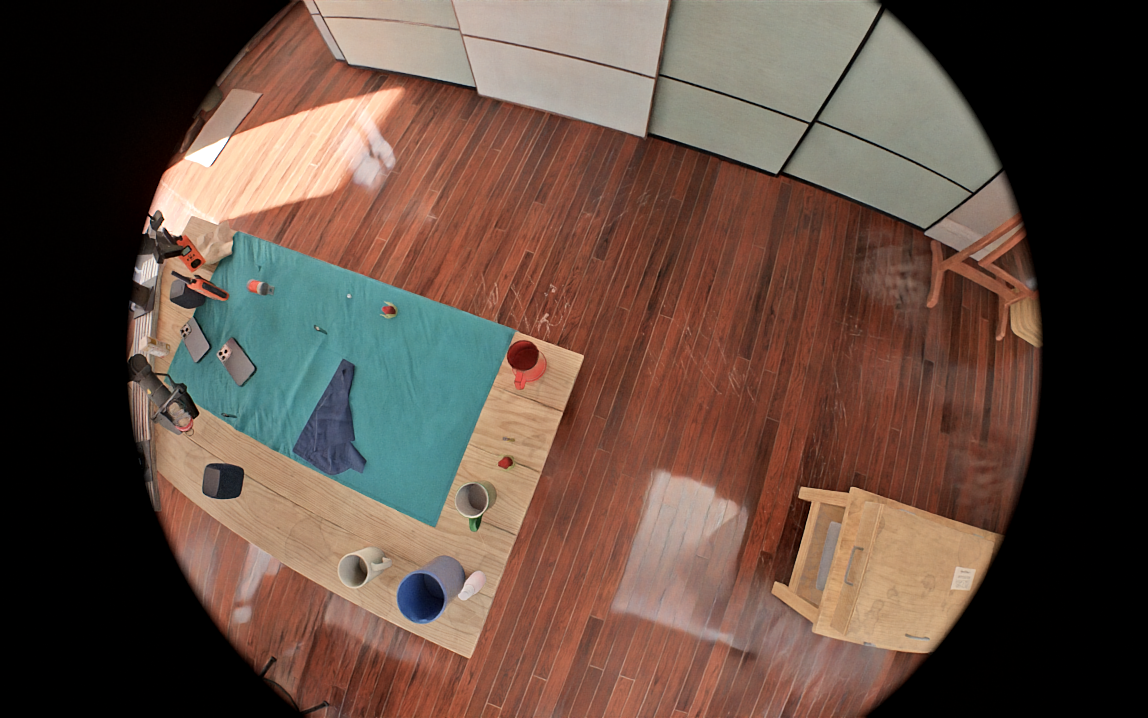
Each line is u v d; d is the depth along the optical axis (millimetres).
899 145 1585
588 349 1834
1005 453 1693
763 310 1877
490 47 1836
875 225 1995
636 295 1897
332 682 1475
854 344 1836
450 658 1518
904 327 1857
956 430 1730
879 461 1702
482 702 1474
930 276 1925
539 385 1037
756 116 1743
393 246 1967
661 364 1816
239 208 2044
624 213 2004
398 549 939
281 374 1044
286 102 2237
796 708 1449
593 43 1649
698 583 1591
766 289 1903
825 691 1462
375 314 1085
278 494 969
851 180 1888
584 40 1648
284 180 2082
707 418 1756
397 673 1497
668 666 1511
